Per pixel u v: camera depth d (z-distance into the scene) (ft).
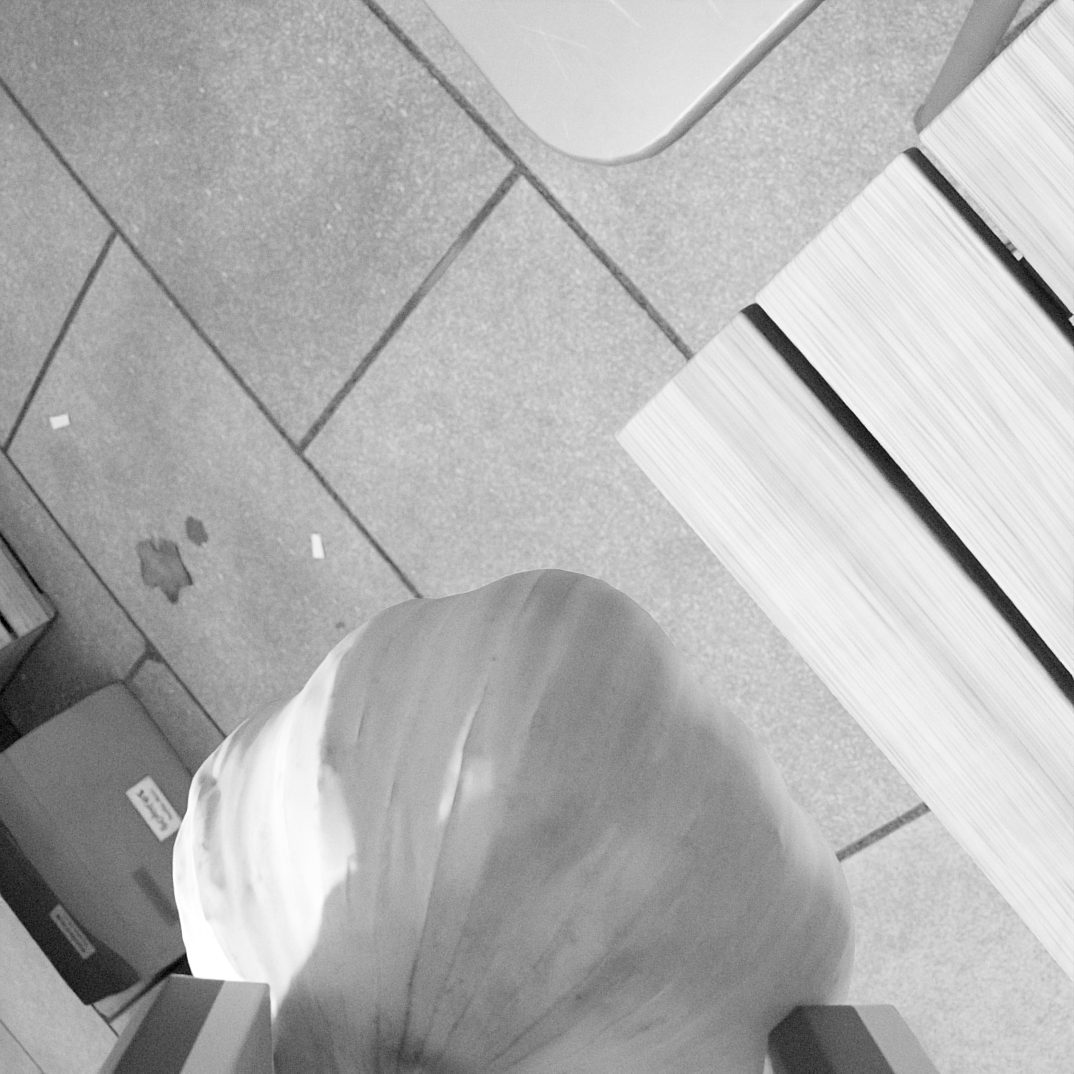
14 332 5.150
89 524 5.335
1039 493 1.201
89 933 5.300
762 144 3.318
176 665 5.370
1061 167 1.081
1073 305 1.121
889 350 1.228
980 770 1.338
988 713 1.310
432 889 0.317
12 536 5.674
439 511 4.327
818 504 1.326
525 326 3.894
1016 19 2.872
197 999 0.305
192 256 4.481
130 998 6.766
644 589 4.024
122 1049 0.277
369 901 0.319
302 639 4.899
